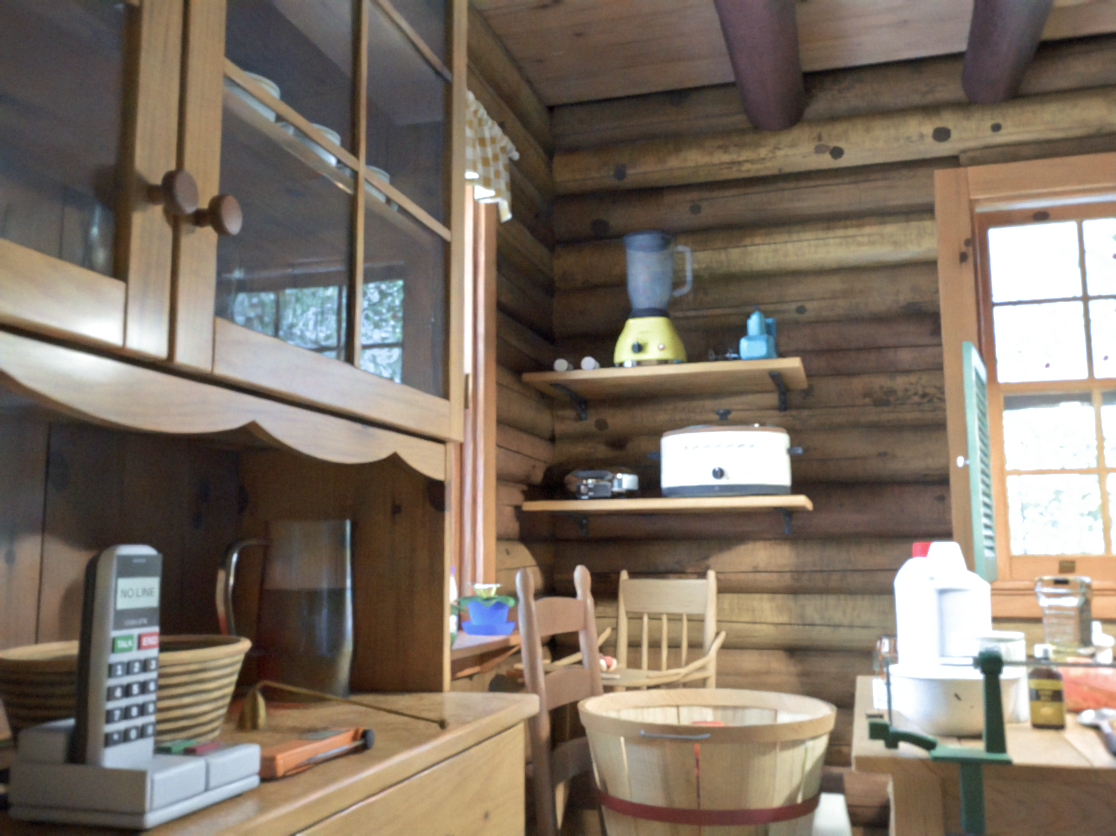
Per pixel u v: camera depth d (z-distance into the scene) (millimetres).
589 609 2122
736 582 2883
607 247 3125
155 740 802
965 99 2902
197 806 711
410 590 1376
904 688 1556
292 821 752
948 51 2883
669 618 2920
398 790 966
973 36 2602
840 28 2752
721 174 3067
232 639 1065
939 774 1376
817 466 2856
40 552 1109
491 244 2568
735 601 2880
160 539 1299
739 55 2586
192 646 1087
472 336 2479
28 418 1101
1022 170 2782
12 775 693
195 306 841
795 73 2745
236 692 1339
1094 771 1328
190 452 1365
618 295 3087
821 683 2780
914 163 2907
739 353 2958
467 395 1404
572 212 3158
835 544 2828
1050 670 1606
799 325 2939
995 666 1373
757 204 3001
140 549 729
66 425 1154
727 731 1646
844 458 2841
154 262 794
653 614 2931
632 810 1715
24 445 1094
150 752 729
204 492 1390
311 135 1038
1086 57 2794
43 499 1117
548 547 3024
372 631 1384
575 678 2049
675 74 3011
